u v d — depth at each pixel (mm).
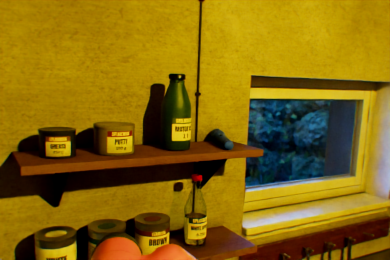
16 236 1088
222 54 1324
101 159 983
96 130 1035
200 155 1107
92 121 1141
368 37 1672
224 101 1359
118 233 812
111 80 1150
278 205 1750
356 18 1617
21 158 961
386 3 1694
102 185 1188
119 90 1167
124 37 1148
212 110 1341
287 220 1576
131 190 1238
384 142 1937
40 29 1033
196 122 1311
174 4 1209
